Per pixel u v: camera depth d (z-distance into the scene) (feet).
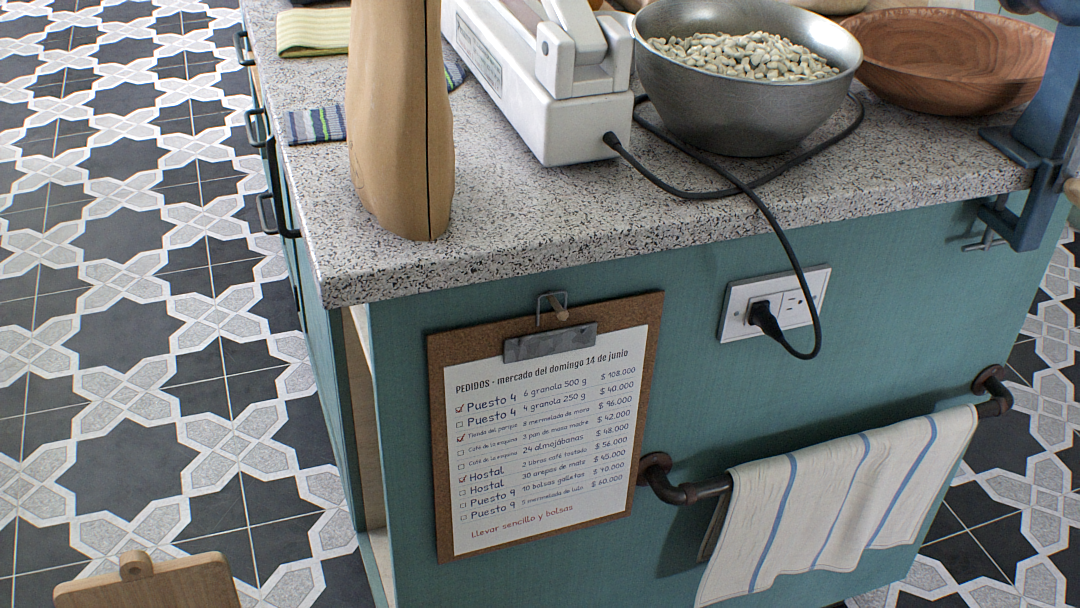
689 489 3.350
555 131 2.598
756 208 2.604
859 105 3.120
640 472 3.447
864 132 2.999
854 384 3.607
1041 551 5.378
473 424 2.972
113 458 5.685
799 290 3.113
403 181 2.307
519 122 2.779
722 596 3.836
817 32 2.952
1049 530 5.507
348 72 2.354
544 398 3.009
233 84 9.850
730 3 3.045
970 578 5.221
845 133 2.948
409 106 2.174
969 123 3.105
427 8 2.022
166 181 8.262
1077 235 8.206
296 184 2.601
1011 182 2.908
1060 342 6.965
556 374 2.962
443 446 2.992
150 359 6.413
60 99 9.519
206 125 9.109
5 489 5.432
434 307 2.683
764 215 2.579
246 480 5.609
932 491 3.923
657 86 2.699
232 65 10.232
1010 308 3.679
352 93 2.327
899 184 2.747
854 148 2.908
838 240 3.083
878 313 3.392
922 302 3.445
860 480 3.711
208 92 9.688
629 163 2.761
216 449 5.793
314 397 6.196
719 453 3.572
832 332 3.365
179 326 6.703
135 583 3.863
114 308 6.833
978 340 3.733
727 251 2.940
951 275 3.409
